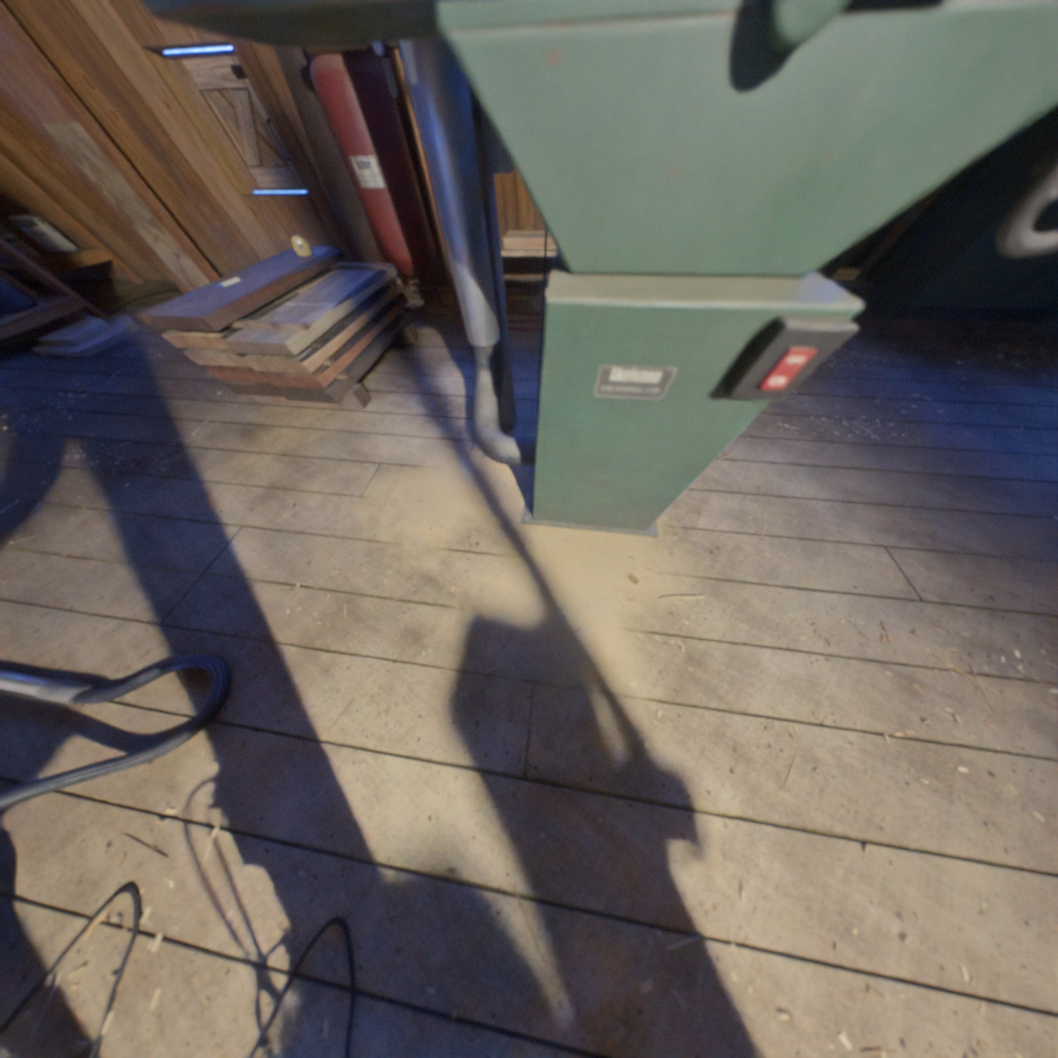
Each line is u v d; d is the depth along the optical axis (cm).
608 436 45.3
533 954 40.1
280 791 50.7
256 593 72.7
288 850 46.5
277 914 42.7
